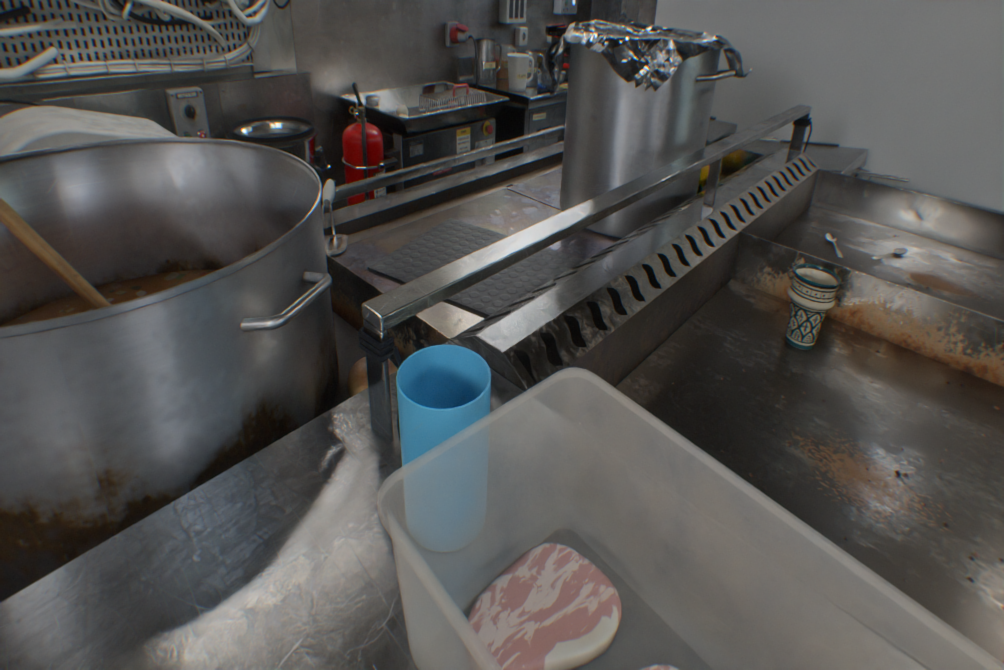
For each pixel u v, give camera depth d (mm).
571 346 786
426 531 502
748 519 689
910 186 2119
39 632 435
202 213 973
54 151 853
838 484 744
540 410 682
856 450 800
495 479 587
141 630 440
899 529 687
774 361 978
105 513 545
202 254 1001
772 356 991
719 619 470
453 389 539
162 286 958
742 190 1333
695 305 1109
